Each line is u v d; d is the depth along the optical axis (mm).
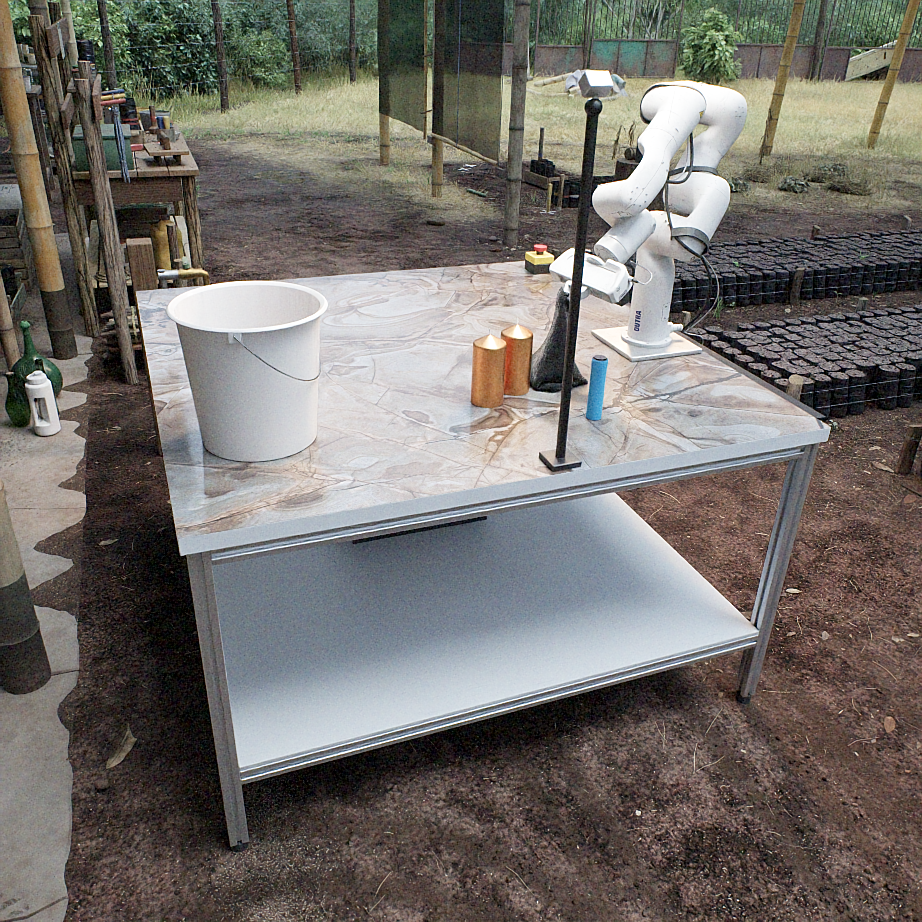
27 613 1995
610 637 1962
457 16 6168
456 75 6333
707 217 1920
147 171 3894
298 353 1483
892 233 5893
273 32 15030
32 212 3597
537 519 2399
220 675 1488
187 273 2895
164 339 2079
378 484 1493
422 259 5600
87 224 5301
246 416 1497
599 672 1858
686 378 1961
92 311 4132
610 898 1638
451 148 9779
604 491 1620
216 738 1549
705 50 17109
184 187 4027
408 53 7349
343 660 1867
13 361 3676
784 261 5122
